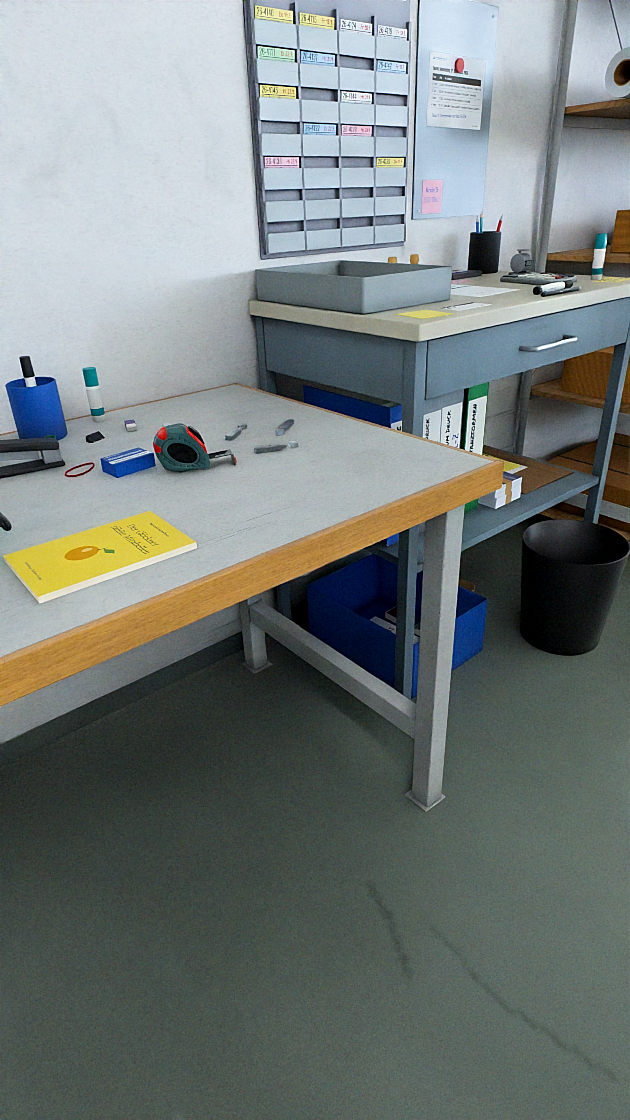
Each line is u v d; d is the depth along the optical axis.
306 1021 1.026
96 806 1.409
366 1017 1.028
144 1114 0.928
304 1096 0.940
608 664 1.769
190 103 1.272
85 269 1.258
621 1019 1.013
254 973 1.092
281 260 1.522
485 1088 0.941
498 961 1.095
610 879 1.218
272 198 1.446
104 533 0.825
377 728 1.586
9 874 1.272
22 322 1.221
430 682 1.219
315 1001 1.051
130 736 1.592
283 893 1.217
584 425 2.689
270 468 1.030
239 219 1.421
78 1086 0.960
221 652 1.837
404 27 1.503
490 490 1.025
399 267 1.460
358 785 1.434
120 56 1.169
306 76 1.384
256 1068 0.972
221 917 1.180
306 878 1.242
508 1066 0.963
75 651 0.654
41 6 1.072
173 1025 1.027
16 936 1.162
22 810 1.407
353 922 1.163
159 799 1.420
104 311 1.308
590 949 1.107
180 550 0.786
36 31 1.080
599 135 2.092
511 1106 0.921
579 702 1.642
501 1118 0.909
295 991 1.065
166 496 0.945
